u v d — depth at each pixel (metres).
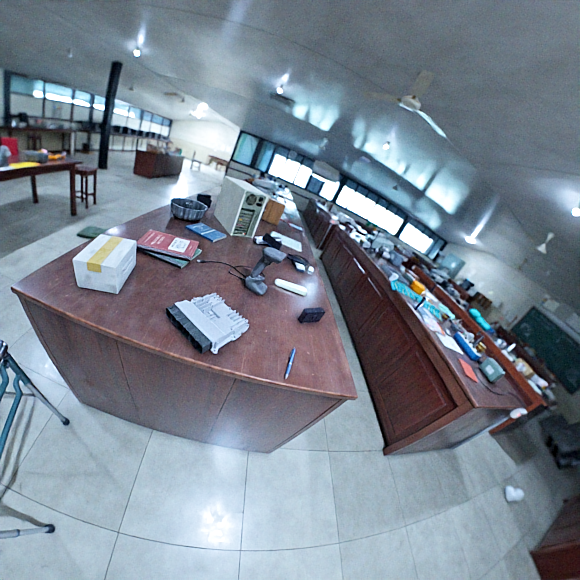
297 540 0.742
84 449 0.701
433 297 2.554
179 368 0.572
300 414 0.744
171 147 10.767
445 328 1.700
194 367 0.565
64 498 0.494
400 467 1.285
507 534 0.826
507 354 2.253
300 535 0.768
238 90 3.903
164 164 5.253
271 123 5.612
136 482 0.714
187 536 0.616
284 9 1.068
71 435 0.712
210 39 1.831
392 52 1.160
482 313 6.841
